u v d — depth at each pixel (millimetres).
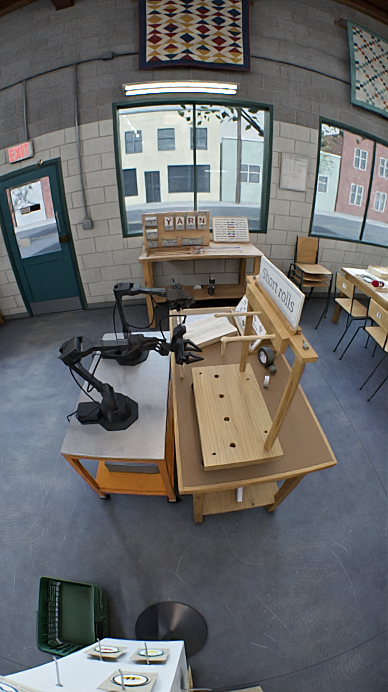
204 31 1117
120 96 1662
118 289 1172
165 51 1282
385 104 1516
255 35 1174
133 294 1193
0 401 1992
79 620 708
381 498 1258
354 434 1713
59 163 2050
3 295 2957
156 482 1302
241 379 1021
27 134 1712
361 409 1901
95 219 2568
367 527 1123
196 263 3086
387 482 1342
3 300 3005
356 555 995
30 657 443
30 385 2179
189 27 1067
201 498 967
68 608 752
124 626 758
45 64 1150
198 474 806
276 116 1922
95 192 2361
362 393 2046
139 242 2829
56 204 2358
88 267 2939
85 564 1034
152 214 2433
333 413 1897
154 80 1581
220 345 1370
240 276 3159
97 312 3257
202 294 2954
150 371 1370
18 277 2841
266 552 1118
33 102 1460
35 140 1790
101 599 813
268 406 1035
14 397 2044
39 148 1869
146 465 1287
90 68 1345
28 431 1761
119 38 1123
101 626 640
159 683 149
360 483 1383
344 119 1854
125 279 3117
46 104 1528
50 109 1585
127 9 818
